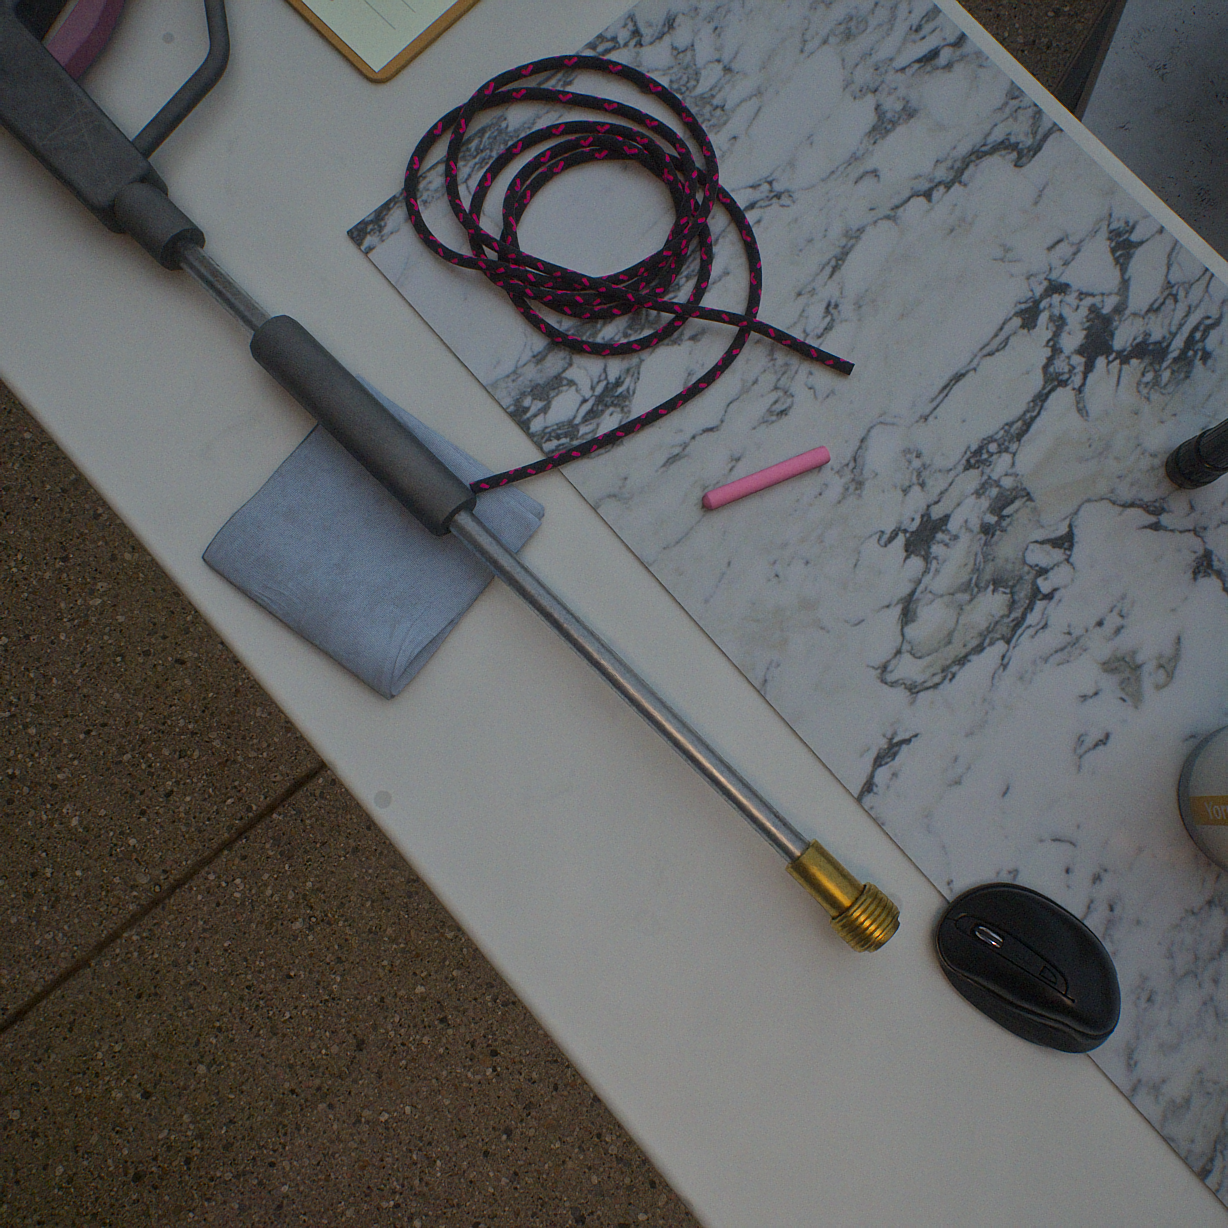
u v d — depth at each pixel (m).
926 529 0.671
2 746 1.393
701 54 0.724
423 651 0.656
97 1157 1.313
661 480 0.677
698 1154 0.614
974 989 0.620
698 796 0.647
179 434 0.685
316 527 0.665
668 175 0.695
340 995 1.341
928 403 0.684
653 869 0.640
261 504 0.665
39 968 1.349
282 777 1.385
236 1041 1.333
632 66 0.723
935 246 0.701
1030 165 0.710
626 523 0.672
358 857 1.368
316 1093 1.323
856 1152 0.614
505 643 0.663
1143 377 0.686
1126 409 0.683
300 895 1.361
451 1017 1.336
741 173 0.710
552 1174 1.306
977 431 0.681
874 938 0.592
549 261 0.701
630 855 0.641
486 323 0.694
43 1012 1.340
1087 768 0.646
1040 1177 0.612
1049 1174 0.612
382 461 0.644
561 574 0.670
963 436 0.680
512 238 0.690
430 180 0.711
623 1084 0.621
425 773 0.650
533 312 0.688
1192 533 0.669
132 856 1.370
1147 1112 0.615
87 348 0.695
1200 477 0.653
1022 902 0.612
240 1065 1.328
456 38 0.730
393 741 0.653
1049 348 0.689
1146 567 0.666
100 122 0.681
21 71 0.687
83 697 1.403
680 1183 0.612
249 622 0.666
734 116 0.717
